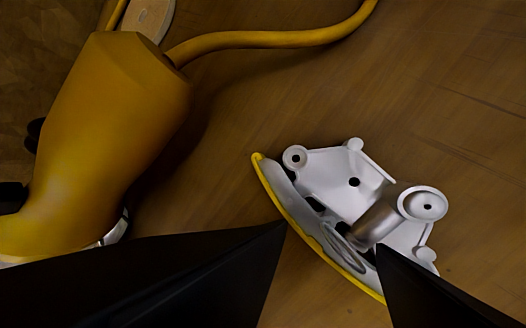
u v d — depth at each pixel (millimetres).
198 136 95
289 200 62
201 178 93
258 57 80
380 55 58
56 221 59
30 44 144
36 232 57
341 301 61
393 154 56
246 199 80
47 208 54
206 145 92
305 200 65
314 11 68
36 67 156
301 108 70
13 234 54
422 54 52
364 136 60
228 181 85
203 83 95
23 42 140
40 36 146
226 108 87
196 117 96
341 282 62
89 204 63
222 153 87
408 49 54
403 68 55
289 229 71
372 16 59
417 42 53
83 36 172
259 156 67
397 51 56
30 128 127
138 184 121
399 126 55
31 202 52
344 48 63
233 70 86
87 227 72
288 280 71
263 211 77
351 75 62
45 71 162
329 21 66
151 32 111
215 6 93
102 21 165
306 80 70
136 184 122
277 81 75
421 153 52
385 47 57
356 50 61
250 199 80
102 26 164
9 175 182
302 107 70
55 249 65
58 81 175
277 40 56
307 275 67
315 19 68
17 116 163
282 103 74
